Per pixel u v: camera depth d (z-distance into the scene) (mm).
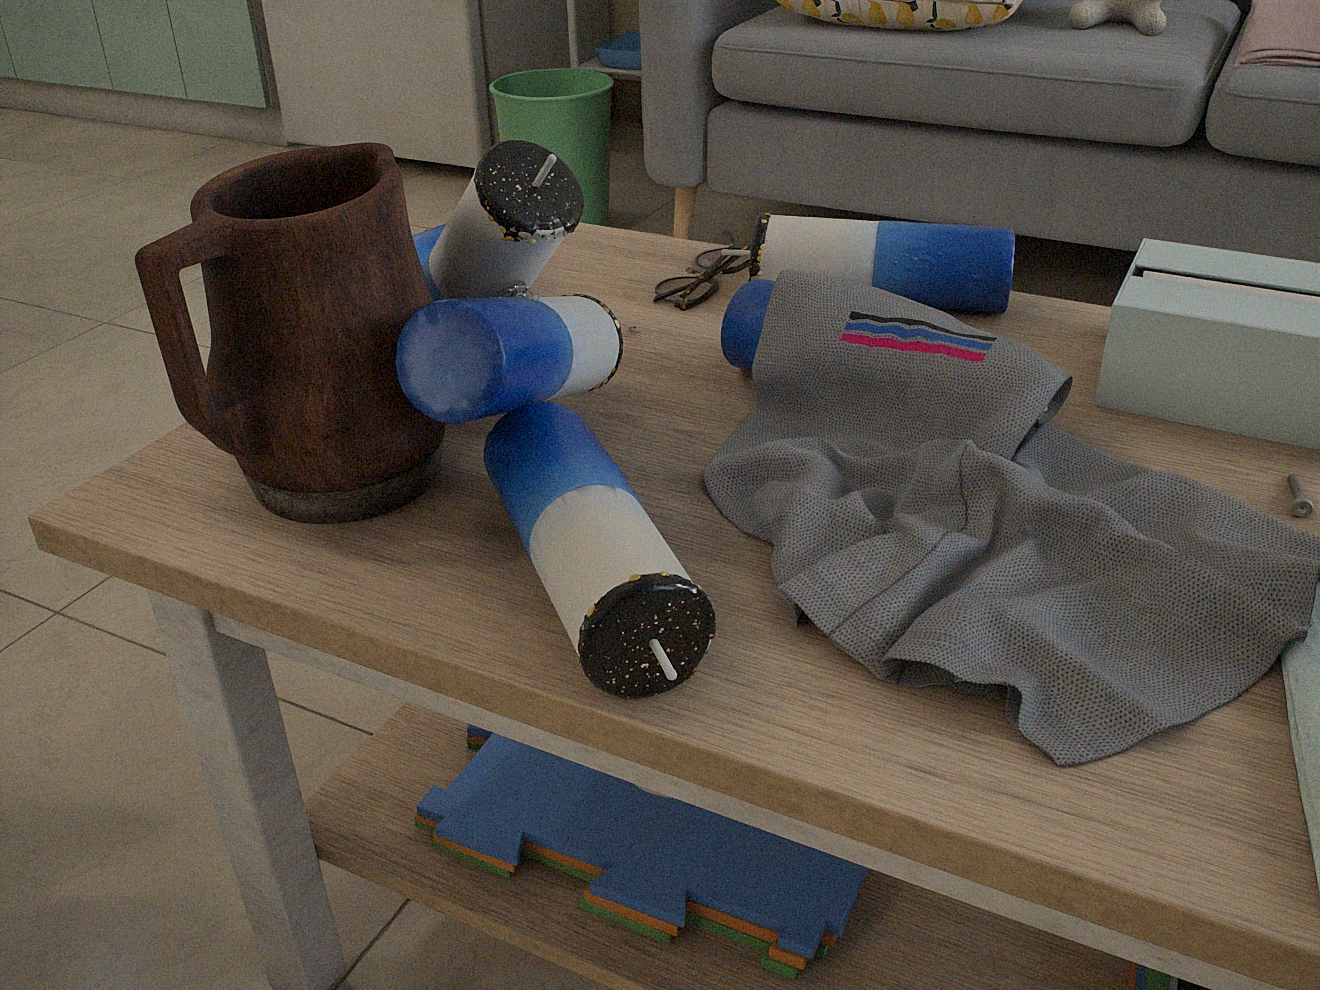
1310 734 497
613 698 543
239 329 611
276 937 882
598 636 511
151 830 1076
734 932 794
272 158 653
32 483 1593
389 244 614
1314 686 521
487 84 2542
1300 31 1740
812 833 573
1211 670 545
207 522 673
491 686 561
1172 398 739
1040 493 609
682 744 519
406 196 2566
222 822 831
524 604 603
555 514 571
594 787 878
